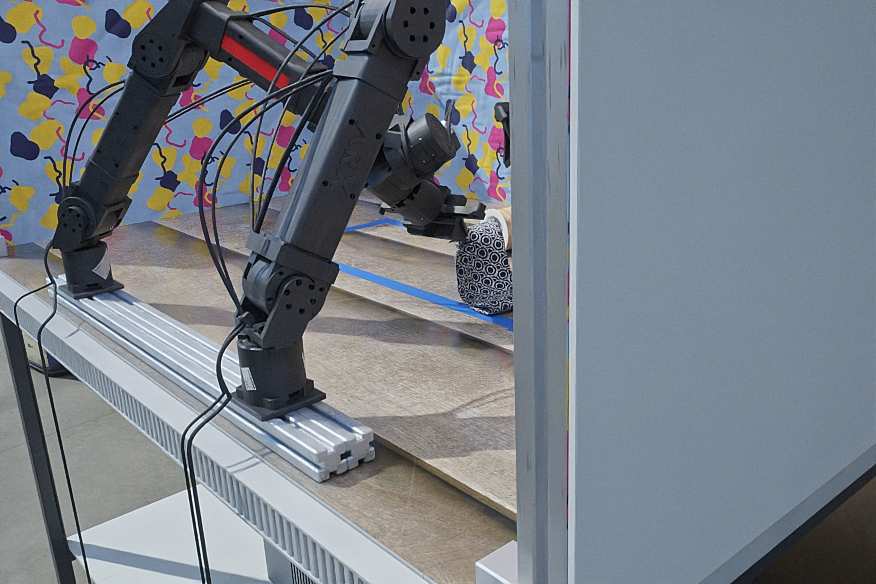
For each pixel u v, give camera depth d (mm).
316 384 892
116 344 1039
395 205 1016
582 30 363
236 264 1377
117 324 1022
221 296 1211
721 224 474
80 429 2766
